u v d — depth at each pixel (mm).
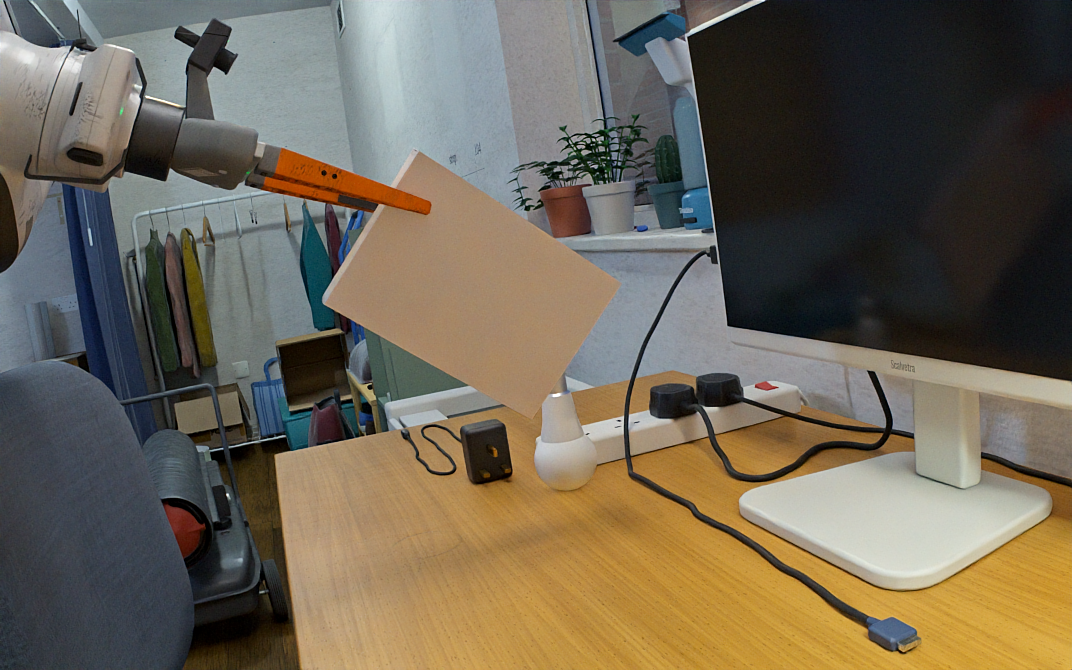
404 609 605
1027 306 482
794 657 457
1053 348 467
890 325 615
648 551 646
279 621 2321
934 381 580
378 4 3193
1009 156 473
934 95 523
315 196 608
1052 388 473
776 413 946
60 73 479
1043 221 458
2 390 635
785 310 749
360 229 2704
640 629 525
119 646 714
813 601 518
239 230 4561
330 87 4637
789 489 685
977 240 514
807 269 705
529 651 518
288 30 4535
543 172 1903
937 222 547
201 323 4085
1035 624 427
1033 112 447
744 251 796
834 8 598
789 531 610
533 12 1884
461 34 2163
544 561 658
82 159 479
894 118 566
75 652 601
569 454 792
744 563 594
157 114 522
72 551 684
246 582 2154
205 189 4484
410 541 744
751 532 647
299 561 727
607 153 1548
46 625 560
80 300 3752
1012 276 490
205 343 4106
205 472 2553
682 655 484
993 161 487
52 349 4123
